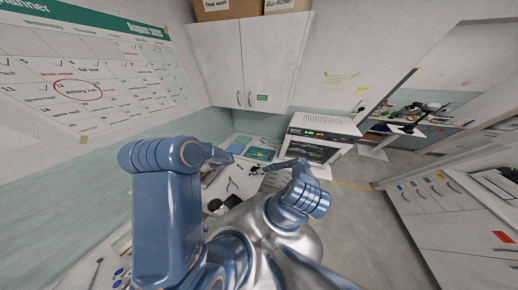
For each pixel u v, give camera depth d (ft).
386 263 3.603
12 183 1.203
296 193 0.970
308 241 1.164
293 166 1.842
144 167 0.520
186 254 0.531
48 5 1.085
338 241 4.047
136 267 0.484
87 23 1.289
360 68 2.483
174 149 0.519
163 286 0.461
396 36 2.018
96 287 1.663
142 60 1.796
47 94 1.220
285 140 3.105
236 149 4.327
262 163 3.833
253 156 4.085
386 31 2.009
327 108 3.377
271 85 2.485
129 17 1.543
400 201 4.586
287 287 0.239
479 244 2.703
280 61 2.095
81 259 1.900
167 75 2.179
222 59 2.382
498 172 3.006
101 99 1.559
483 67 5.512
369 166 7.118
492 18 1.645
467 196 3.103
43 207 1.423
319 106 3.405
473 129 6.067
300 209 0.972
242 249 0.985
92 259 1.901
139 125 2.049
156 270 0.478
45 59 1.152
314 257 1.080
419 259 3.669
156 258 0.483
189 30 2.162
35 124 1.217
